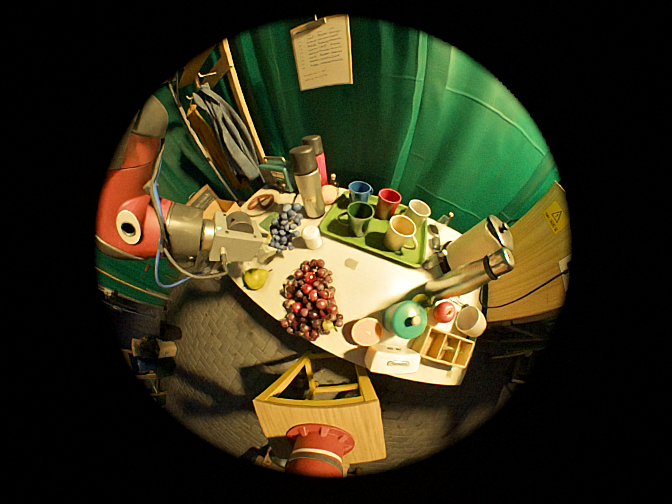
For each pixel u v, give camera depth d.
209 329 0.857
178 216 0.088
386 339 0.265
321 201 0.422
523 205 0.166
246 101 0.369
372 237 0.421
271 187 0.642
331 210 0.471
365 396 0.206
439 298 0.253
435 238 0.382
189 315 0.908
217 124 0.319
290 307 0.303
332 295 0.304
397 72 0.142
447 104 0.161
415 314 0.215
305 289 0.284
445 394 0.384
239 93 0.242
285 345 0.838
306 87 0.256
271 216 0.470
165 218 0.071
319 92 0.311
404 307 0.229
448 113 0.188
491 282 0.246
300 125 0.502
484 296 0.409
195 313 0.934
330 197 0.466
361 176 0.632
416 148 0.319
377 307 0.313
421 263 0.340
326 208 0.509
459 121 0.182
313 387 0.556
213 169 1.194
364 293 0.336
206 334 0.820
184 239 0.097
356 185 0.450
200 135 0.384
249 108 0.418
